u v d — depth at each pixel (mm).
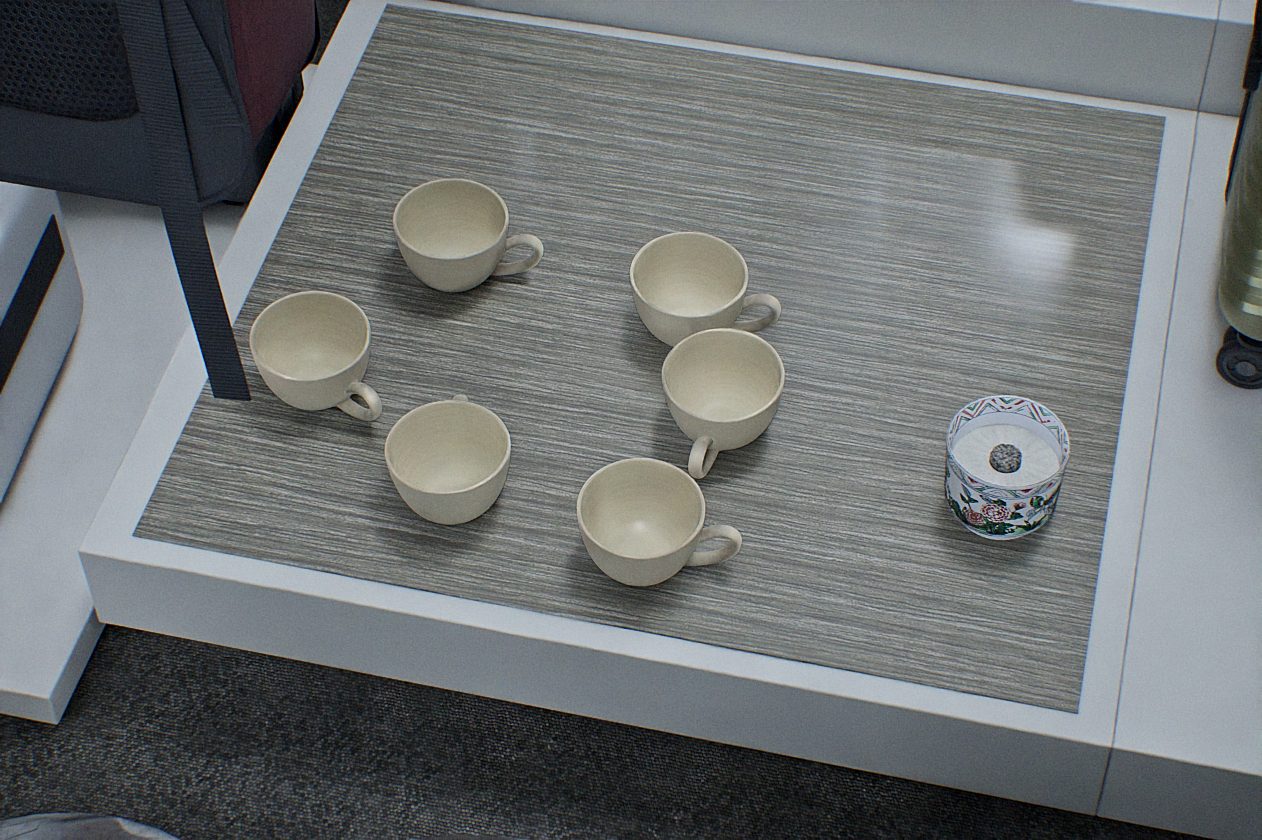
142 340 2296
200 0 1021
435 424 1996
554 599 1934
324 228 2216
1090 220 2205
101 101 1060
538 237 2203
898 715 1873
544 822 2009
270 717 2083
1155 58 2272
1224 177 2243
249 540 1979
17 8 1034
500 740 2063
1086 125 2289
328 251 2196
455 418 1995
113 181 1102
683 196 2235
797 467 2019
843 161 2262
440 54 2373
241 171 1076
